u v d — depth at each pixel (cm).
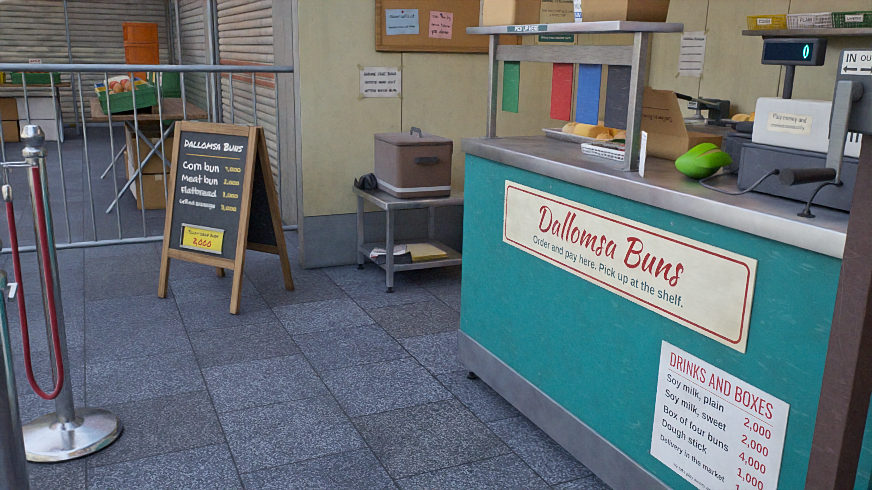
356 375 281.5
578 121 217.4
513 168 232.1
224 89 735.7
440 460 224.2
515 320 239.5
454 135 433.5
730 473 160.0
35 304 351.5
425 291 381.0
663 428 178.4
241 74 652.8
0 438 99.8
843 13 327.3
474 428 243.6
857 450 115.1
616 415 195.4
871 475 130.7
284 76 487.6
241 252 340.5
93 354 296.1
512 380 243.2
